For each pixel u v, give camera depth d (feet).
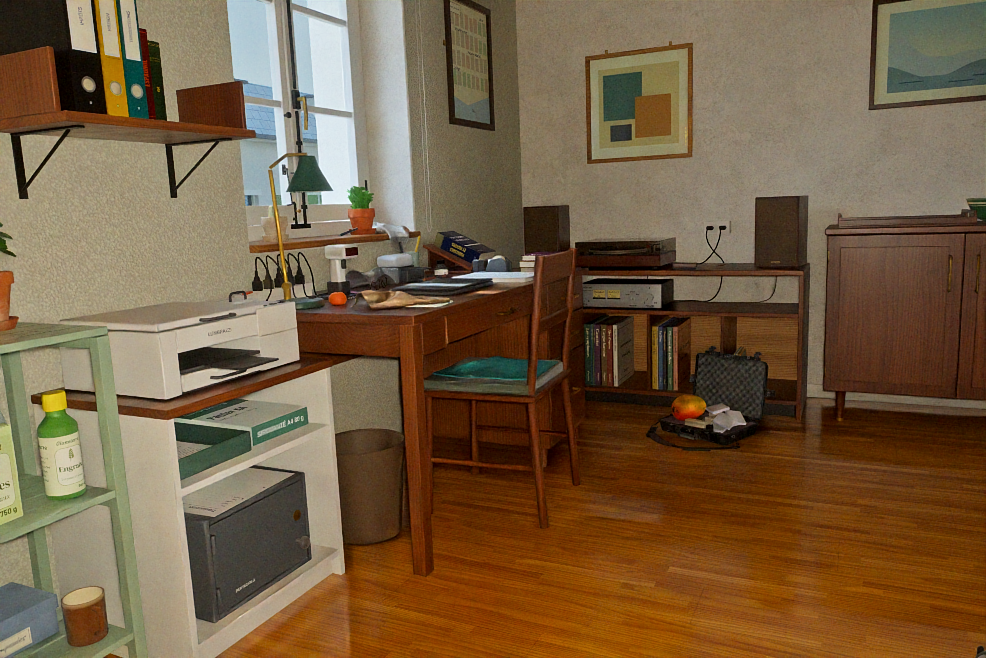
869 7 11.204
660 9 12.506
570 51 13.281
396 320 6.429
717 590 6.418
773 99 11.974
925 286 10.084
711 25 12.201
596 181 13.450
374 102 10.728
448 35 11.309
